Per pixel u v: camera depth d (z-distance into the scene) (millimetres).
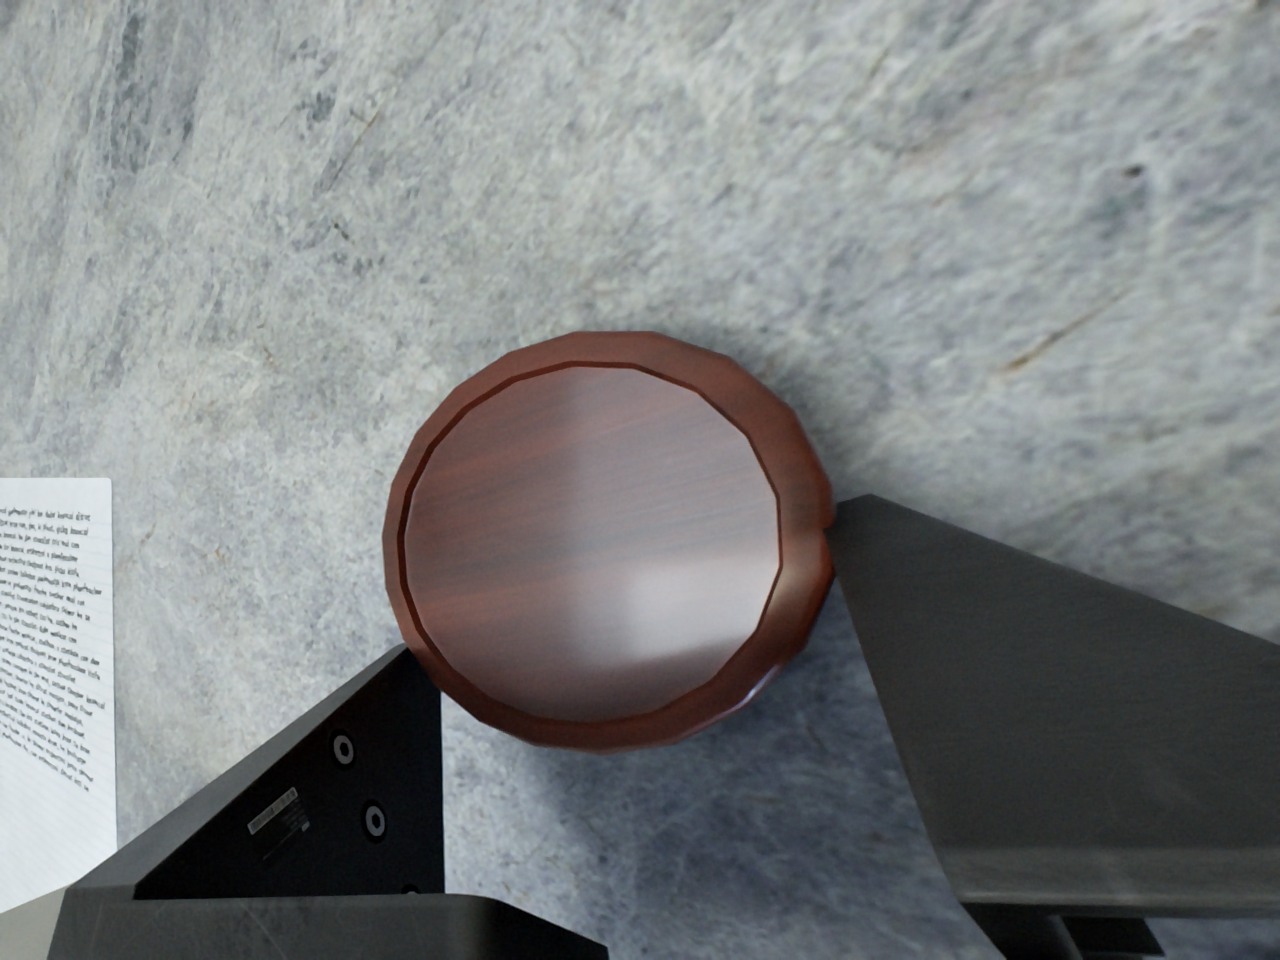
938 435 109
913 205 109
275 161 205
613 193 139
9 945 183
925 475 111
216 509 241
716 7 125
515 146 152
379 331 183
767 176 122
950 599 62
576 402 120
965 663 51
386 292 181
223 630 244
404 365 179
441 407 139
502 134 154
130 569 285
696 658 110
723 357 104
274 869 104
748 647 104
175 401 252
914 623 60
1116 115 96
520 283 154
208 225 229
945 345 108
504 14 152
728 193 126
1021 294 103
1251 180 90
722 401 103
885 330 113
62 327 308
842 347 116
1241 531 92
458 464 138
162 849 95
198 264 235
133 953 73
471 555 138
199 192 231
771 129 121
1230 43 90
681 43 129
